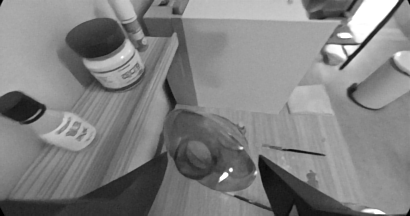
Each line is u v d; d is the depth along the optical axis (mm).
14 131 165
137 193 81
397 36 1845
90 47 168
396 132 1212
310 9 2302
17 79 163
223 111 558
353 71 1584
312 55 324
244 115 544
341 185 410
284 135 495
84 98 232
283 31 291
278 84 414
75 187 164
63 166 177
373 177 1052
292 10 291
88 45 166
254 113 546
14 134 165
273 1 314
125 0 216
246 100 498
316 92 570
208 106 566
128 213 75
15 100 118
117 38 182
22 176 174
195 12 307
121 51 196
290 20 273
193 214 395
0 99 120
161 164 107
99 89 240
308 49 314
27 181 171
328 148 465
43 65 185
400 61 1048
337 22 263
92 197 66
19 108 119
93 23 191
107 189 72
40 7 176
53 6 189
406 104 1341
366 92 1279
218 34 318
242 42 325
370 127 1247
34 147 184
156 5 336
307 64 345
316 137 485
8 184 163
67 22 206
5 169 160
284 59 344
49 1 184
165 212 401
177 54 380
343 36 1420
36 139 185
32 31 171
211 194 417
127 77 214
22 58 165
